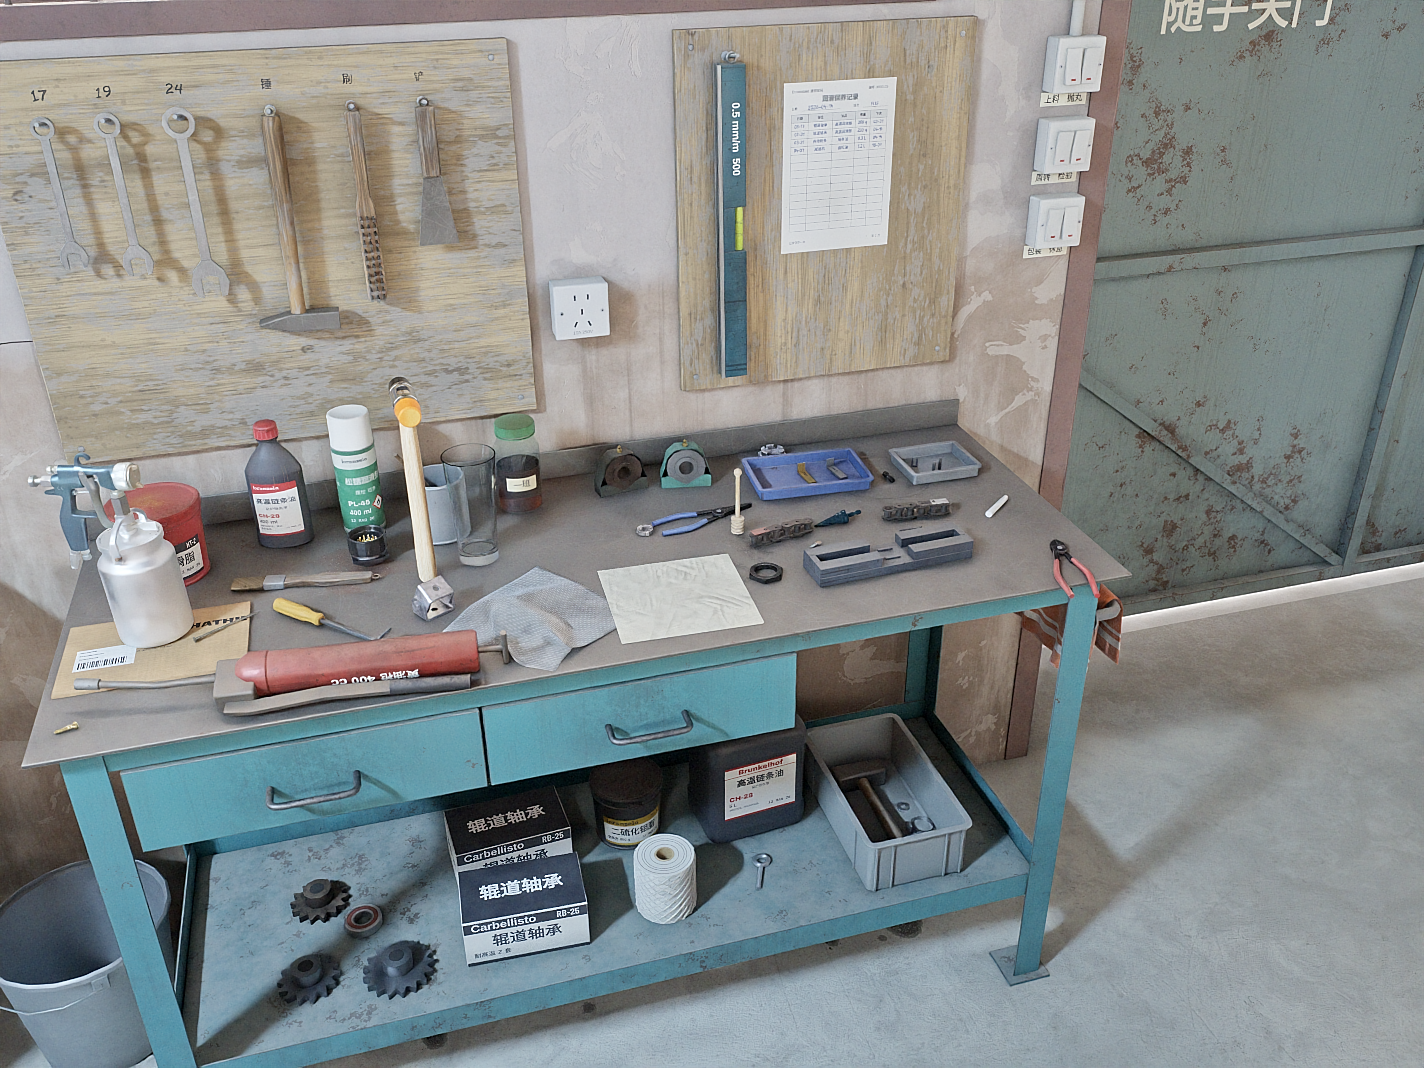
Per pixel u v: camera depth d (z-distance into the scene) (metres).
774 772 2.231
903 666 2.589
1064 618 2.120
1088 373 2.924
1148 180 2.735
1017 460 2.430
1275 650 3.166
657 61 1.894
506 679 1.625
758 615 1.753
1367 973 2.258
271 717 1.558
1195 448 3.121
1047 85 2.072
